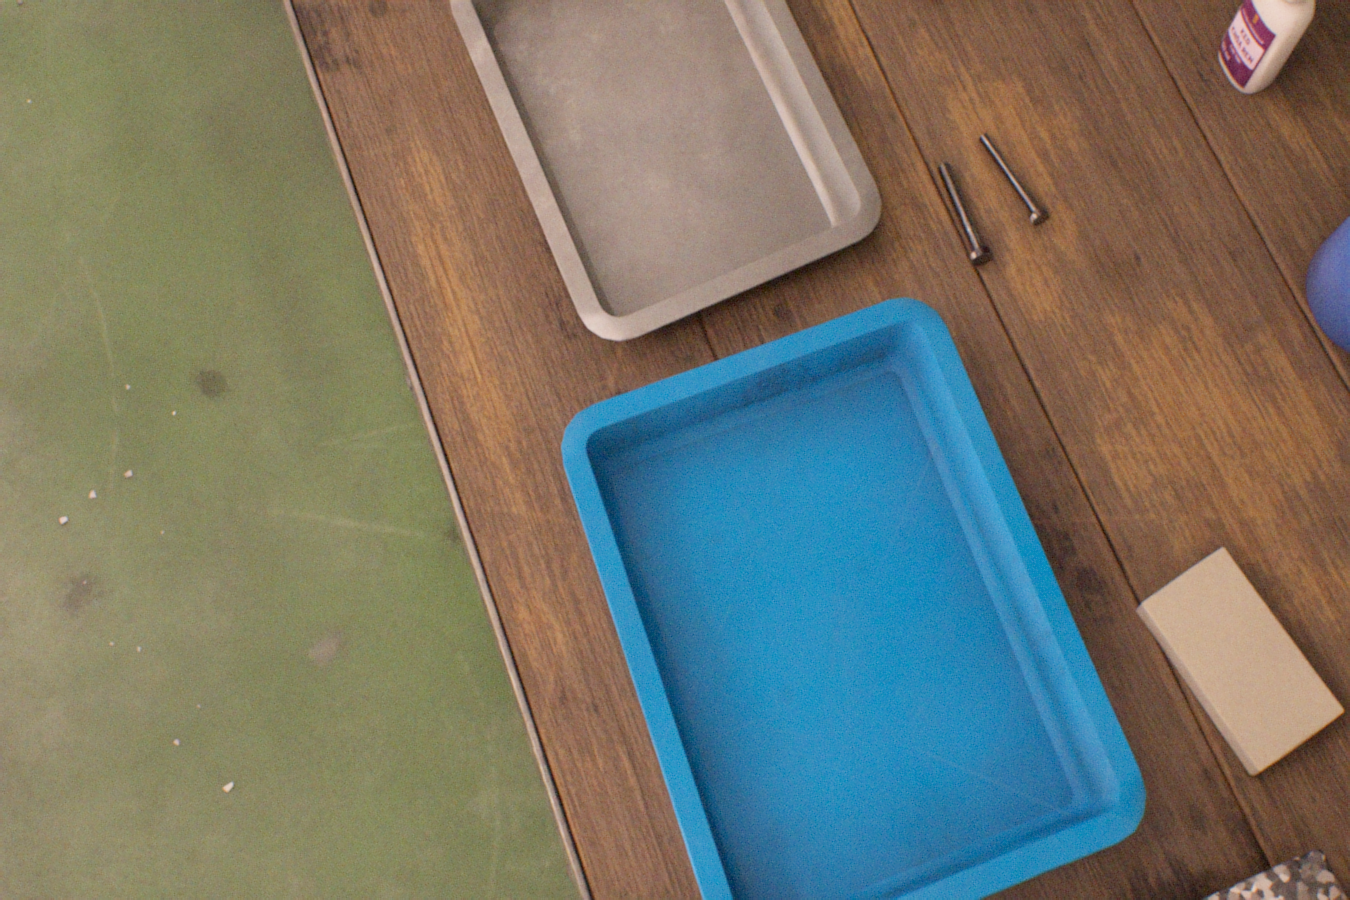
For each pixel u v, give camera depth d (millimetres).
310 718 1727
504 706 1737
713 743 863
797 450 925
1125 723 877
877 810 853
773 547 903
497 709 1736
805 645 883
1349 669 892
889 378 943
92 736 1715
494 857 1681
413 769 1711
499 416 931
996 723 871
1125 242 983
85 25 2030
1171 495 925
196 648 1751
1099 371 952
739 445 925
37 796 1692
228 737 1718
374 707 1733
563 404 935
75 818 1685
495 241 972
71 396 1852
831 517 911
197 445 1835
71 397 1852
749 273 934
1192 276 976
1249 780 868
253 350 1879
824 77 1020
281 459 1832
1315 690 874
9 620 1757
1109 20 1041
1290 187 1000
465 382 938
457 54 1019
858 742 865
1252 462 934
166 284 1907
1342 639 898
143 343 1878
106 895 1658
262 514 1808
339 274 1918
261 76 2013
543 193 949
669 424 913
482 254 968
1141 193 996
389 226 973
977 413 901
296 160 1972
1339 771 872
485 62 981
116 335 1881
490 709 1736
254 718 1726
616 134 998
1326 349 963
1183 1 1047
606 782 857
